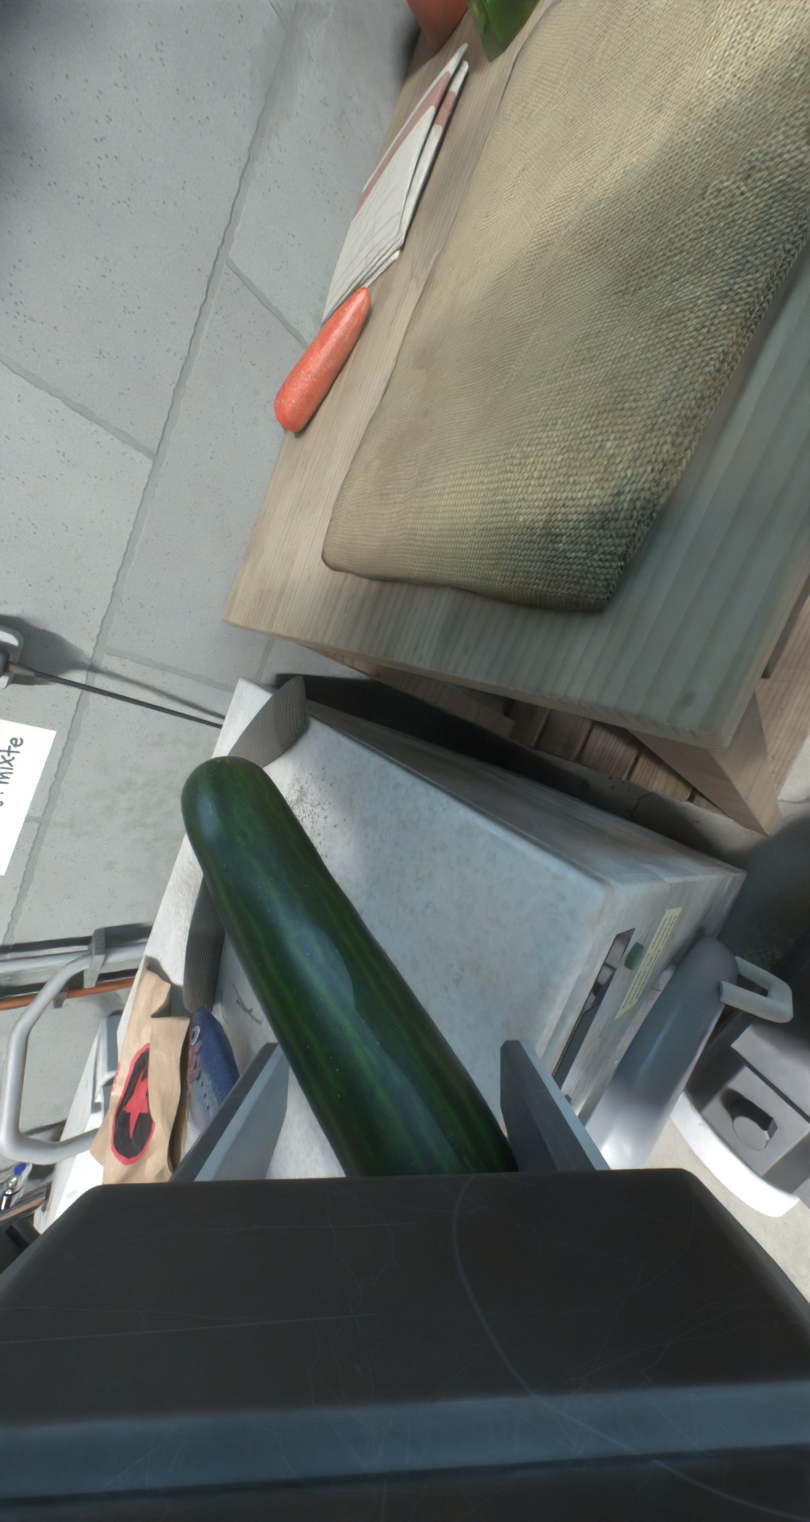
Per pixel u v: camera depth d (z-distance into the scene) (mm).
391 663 258
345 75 474
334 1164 225
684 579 132
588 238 187
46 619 458
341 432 390
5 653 399
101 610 486
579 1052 215
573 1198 54
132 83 379
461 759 665
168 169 410
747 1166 547
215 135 423
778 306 130
